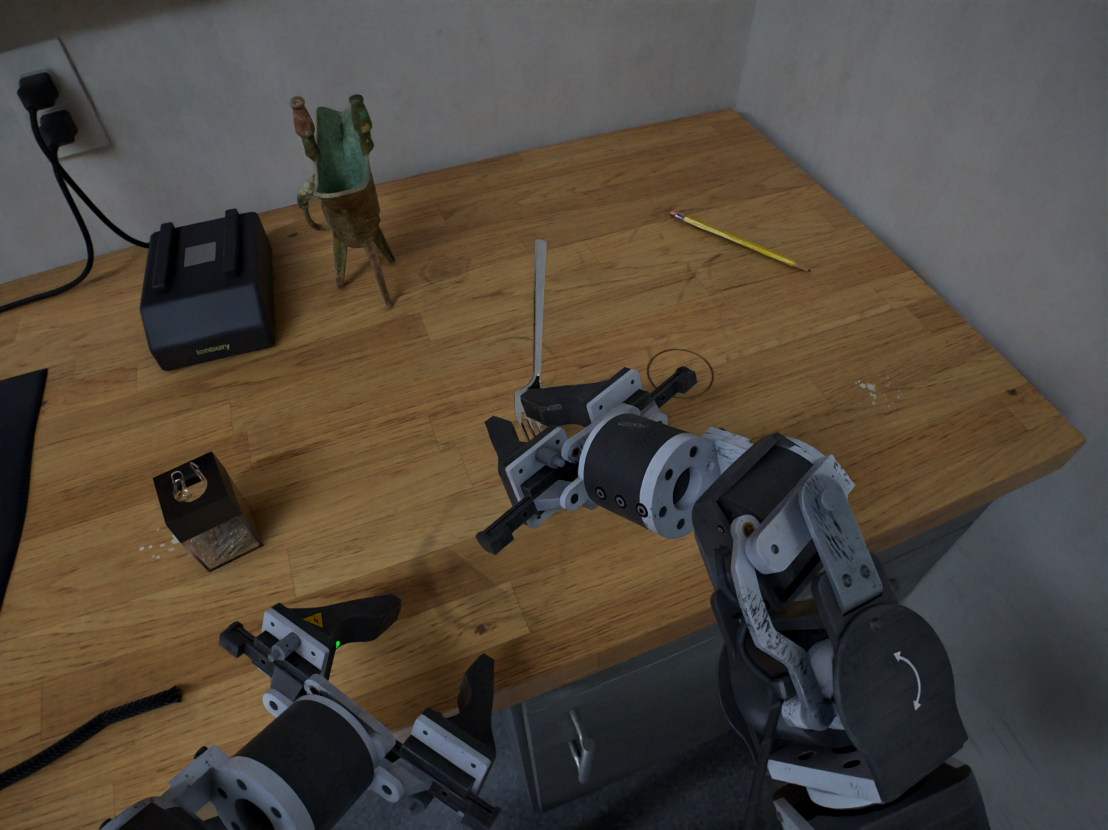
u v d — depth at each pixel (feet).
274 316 2.140
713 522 1.028
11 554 1.651
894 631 0.909
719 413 1.912
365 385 1.994
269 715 1.419
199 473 1.527
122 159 2.253
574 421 1.497
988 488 1.762
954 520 2.208
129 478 1.800
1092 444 1.893
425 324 2.147
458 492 1.763
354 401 1.957
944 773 0.918
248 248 2.103
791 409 1.917
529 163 2.711
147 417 1.931
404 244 2.400
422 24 2.310
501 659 1.494
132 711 1.394
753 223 2.452
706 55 2.809
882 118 2.286
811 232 2.419
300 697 1.098
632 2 2.522
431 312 2.181
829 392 1.954
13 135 2.053
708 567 1.160
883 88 2.237
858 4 2.212
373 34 2.274
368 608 1.332
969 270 2.143
